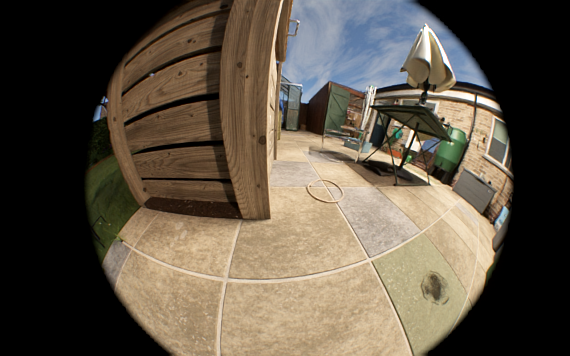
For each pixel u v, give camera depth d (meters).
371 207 0.537
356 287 0.213
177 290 0.120
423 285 0.159
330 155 1.433
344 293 0.202
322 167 0.980
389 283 0.205
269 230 0.364
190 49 0.107
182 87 0.164
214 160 0.307
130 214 0.194
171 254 0.191
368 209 0.520
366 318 0.135
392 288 0.189
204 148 0.279
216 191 0.371
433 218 0.455
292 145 1.718
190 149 0.268
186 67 0.136
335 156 1.427
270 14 0.085
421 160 1.988
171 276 0.140
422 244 0.306
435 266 0.198
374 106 0.956
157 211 0.292
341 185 0.720
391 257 0.283
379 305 0.157
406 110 0.675
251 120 0.219
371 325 0.115
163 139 0.220
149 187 0.285
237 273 0.221
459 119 0.850
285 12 0.160
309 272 0.254
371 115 3.918
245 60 0.145
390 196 0.661
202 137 0.260
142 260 0.113
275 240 0.333
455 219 0.420
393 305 0.145
